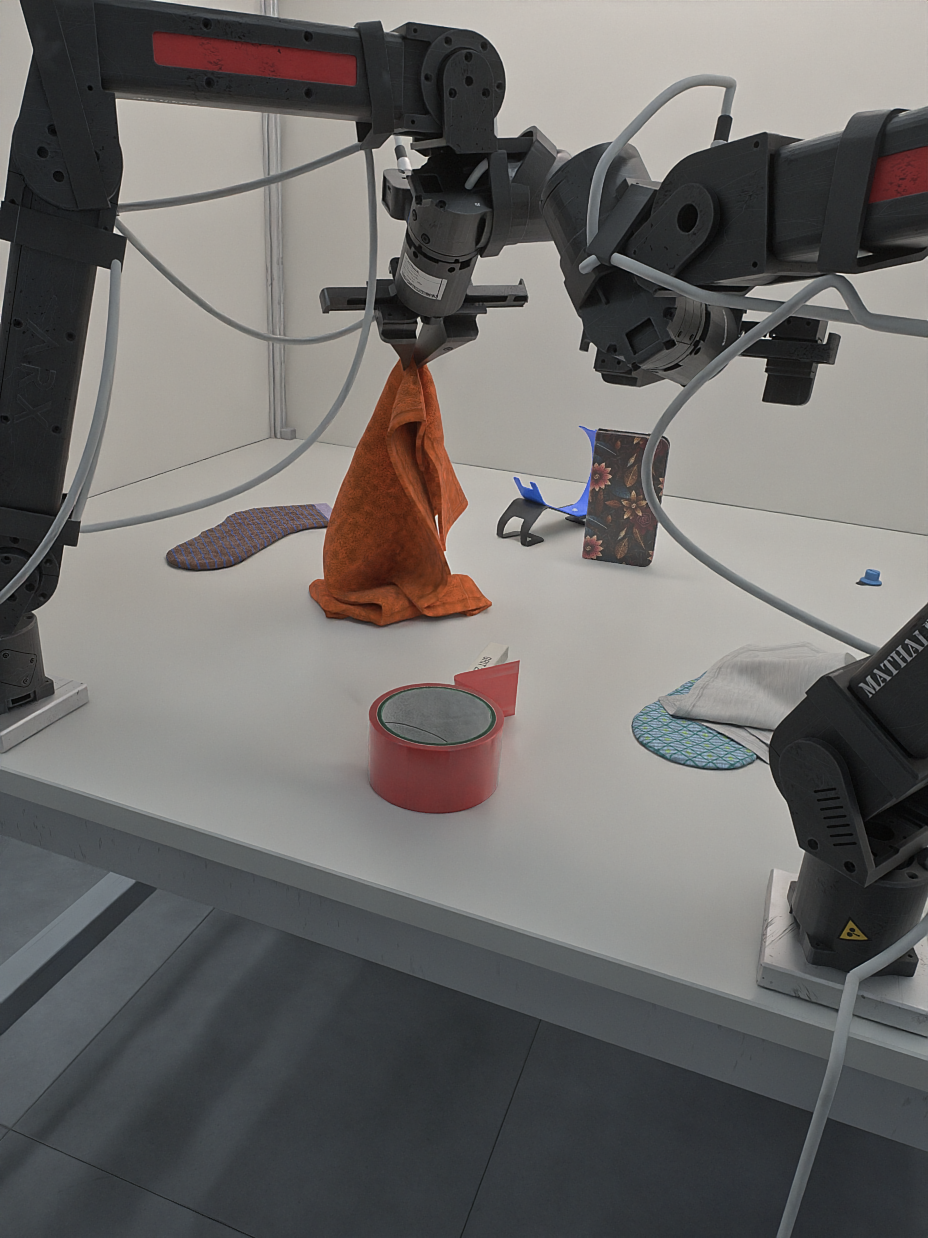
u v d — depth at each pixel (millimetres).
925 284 1147
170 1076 1291
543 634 865
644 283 467
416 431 832
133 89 535
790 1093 486
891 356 1188
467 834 575
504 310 1346
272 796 599
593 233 484
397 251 1372
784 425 1264
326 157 643
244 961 1498
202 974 1467
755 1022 466
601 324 512
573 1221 1138
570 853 564
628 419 1338
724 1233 1136
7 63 941
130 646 788
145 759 630
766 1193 1188
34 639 648
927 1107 459
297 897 568
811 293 407
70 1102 1245
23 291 552
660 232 453
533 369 1362
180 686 728
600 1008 512
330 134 1346
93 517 1100
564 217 510
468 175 638
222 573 958
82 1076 1283
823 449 1257
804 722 447
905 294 1158
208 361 1347
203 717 686
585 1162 1211
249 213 1370
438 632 855
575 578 1010
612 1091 1314
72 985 1430
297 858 544
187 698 711
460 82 587
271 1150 1199
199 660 772
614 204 495
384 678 763
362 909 551
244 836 559
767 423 1271
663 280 452
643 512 1030
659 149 1200
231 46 544
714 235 437
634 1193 1176
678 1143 1245
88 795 590
